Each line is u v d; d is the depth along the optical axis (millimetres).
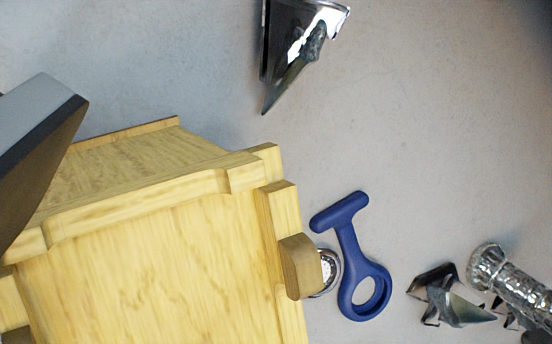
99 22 240
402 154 338
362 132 321
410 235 357
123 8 244
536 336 444
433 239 368
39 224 137
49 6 228
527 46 373
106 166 206
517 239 415
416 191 351
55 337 157
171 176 159
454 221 374
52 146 55
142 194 153
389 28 313
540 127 399
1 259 141
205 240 173
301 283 166
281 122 295
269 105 265
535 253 433
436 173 355
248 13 272
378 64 315
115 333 166
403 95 329
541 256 438
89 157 227
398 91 326
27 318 140
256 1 273
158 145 226
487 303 416
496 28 354
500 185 390
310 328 336
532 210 416
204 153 200
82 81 243
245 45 276
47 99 55
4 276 135
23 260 148
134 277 165
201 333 180
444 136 352
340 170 319
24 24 225
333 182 319
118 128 256
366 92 316
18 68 228
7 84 227
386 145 331
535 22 372
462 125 357
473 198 378
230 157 169
